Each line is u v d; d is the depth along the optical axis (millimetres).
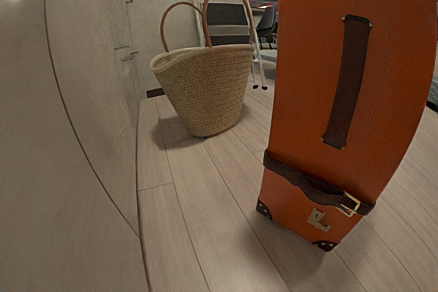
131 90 715
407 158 516
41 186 85
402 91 118
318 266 285
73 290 67
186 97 586
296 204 313
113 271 143
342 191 216
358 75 131
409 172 446
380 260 238
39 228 67
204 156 639
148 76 1149
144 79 1148
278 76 235
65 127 141
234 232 389
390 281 178
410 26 76
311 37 175
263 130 772
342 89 150
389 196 388
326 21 151
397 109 130
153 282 281
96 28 261
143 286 201
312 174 261
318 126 223
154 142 730
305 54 192
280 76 233
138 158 642
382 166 167
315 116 221
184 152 664
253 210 439
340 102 157
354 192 212
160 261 326
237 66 624
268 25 2086
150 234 384
